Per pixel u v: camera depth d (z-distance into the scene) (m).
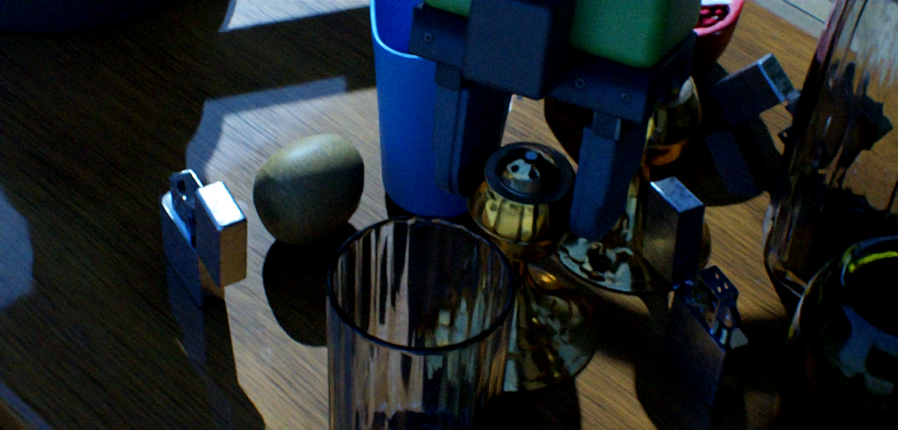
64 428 0.647
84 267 0.712
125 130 0.778
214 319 0.694
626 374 0.683
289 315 0.698
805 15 2.327
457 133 0.635
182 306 0.699
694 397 0.675
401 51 0.736
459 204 0.735
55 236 0.725
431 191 0.726
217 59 0.820
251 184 0.755
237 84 0.807
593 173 0.614
